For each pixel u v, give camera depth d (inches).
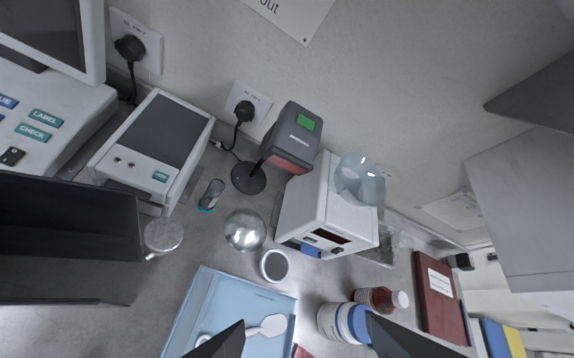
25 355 11.12
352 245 17.62
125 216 7.50
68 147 14.70
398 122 17.81
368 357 19.89
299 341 17.66
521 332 90.84
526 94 13.28
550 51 12.44
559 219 13.11
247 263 18.37
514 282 13.71
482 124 16.67
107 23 15.56
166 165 13.82
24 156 13.38
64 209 6.89
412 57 13.90
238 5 13.31
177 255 16.20
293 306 17.85
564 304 13.56
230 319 15.36
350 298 21.67
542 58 12.76
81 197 6.18
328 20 13.12
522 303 52.11
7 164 12.71
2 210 6.87
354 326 15.79
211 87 18.28
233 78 17.26
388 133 18.84
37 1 11.34
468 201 23.99
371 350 20.33
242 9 13.44
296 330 17.92
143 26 14.97
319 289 20.49
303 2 12.50
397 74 14.87
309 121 12.54
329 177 17.49
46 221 7.78
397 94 15.98
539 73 13.13
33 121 13.94
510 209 15.34
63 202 6.44
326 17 13.02
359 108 17.42
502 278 59.36
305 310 18.99
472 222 27.04
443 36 12.76
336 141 20.58
